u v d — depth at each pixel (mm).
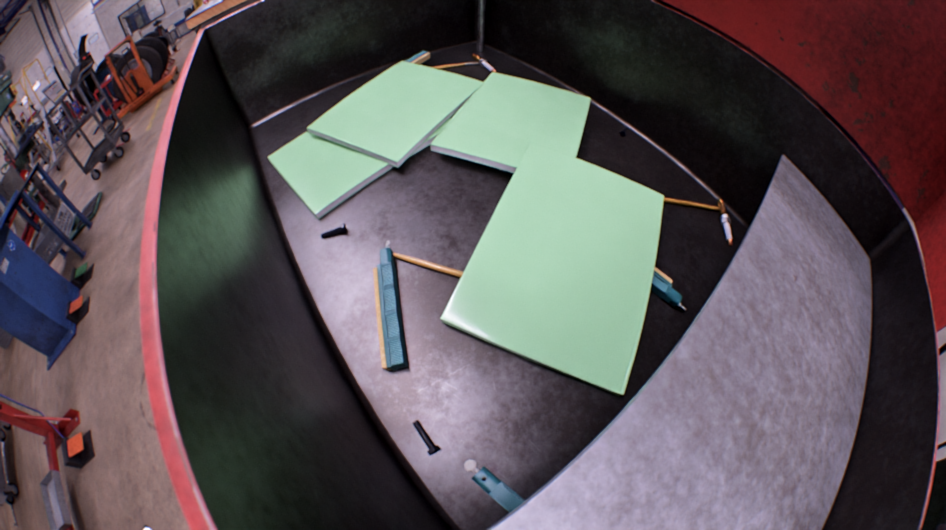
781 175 222
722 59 255
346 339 264
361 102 412
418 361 257
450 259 308
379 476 149
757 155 287
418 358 258
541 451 222
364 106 407
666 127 390
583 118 405
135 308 957
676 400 121
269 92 420
